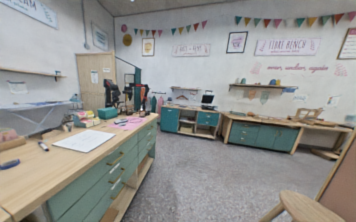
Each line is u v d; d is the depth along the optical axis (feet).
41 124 5.263
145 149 3.286
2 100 4.025
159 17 8.100
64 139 1.643
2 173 0.962
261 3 6.368
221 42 7.352
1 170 0.993
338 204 1.653
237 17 6.709
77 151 1.409
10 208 0.701
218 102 8.238
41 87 5.120
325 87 6.372
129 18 8.747
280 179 4.203
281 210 1.781
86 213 1.349
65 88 6.157
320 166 5.217
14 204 0.728
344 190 1.613
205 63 7.906
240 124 6.547
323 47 6.037
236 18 6.731
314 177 4.420
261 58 6.934
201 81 8.252
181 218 2.647
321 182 4.157
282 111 7.229
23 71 4.206
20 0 4.139
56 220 1.014
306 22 6.014
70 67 6.292
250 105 7.683
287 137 6.008
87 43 7.138
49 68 5.340
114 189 1.906
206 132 8.254
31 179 0.937
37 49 4.833
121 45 9.457
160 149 5.789
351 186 1.550
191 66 8.219
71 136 1.759
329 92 6.369
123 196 2.821
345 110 6.336
